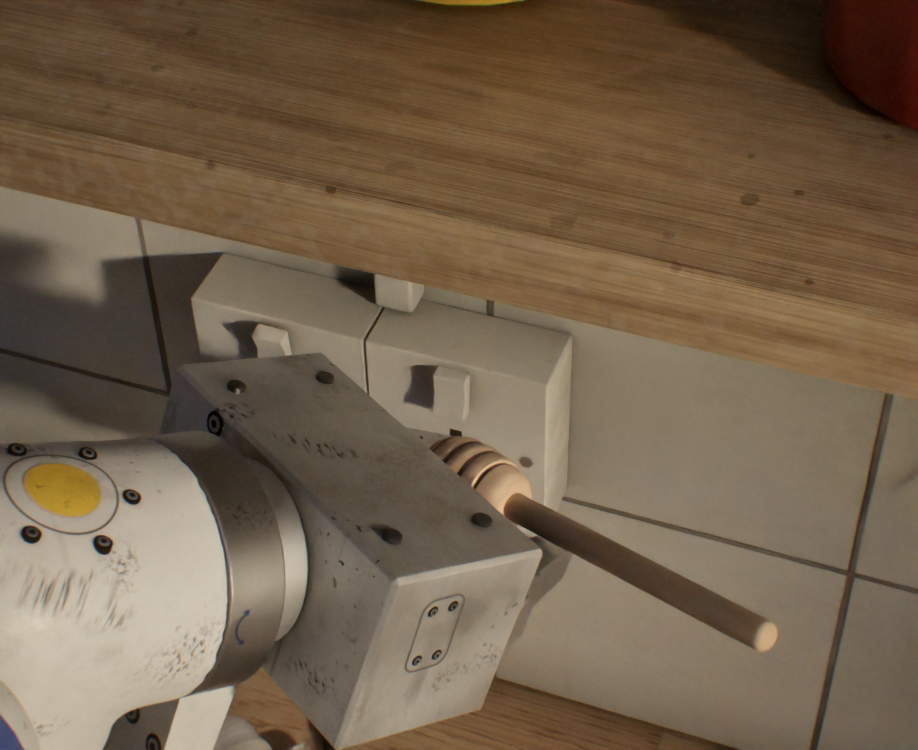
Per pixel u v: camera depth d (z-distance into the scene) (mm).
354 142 382
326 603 513
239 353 686
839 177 369
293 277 682
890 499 653
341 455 542
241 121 389
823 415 637
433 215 365
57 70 405
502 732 805
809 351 349
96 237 718
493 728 807
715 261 350
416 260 372
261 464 528
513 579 526
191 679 492
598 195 366
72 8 424
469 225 362
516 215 362
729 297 347
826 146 376
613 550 553
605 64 401
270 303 672
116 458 486
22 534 449
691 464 679
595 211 363
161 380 765
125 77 402
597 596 755
